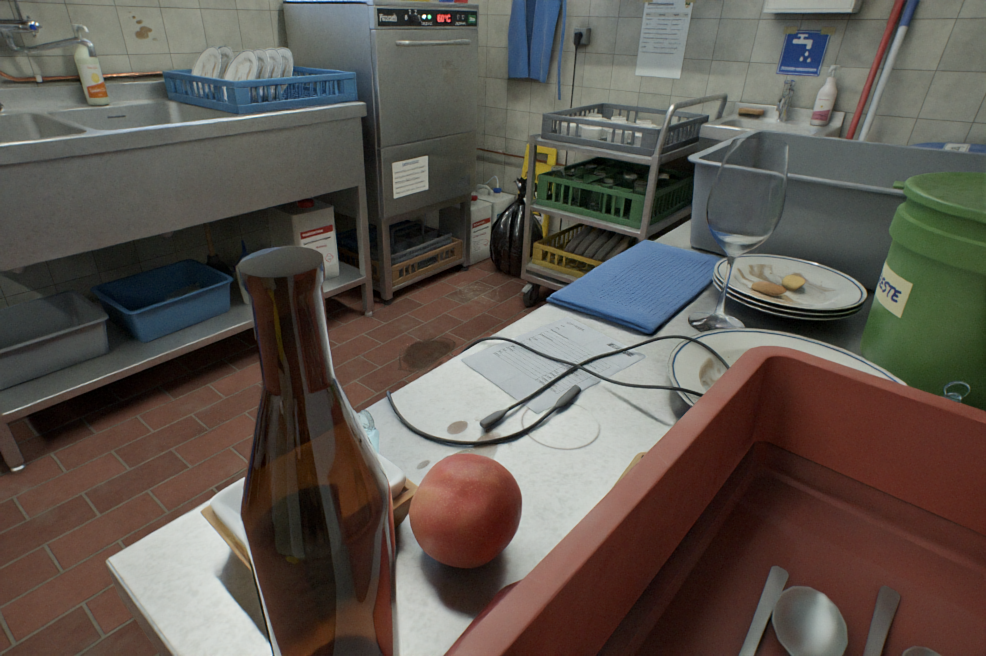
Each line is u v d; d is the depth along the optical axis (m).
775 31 2.192
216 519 0.396
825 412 0.431
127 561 0.407
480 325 2.517
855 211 0.802
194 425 1.877
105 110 1.973
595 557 0.278
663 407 0.580
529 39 2.830
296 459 0.225
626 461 0.508
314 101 2.061
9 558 1.415
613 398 0.593
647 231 2.176
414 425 0.549
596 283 0.821
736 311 0.774
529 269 2.605
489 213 3.089
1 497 1.590
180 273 2.251
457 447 0.522
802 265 0.842
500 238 2.916
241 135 1.837
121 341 1.955
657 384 0.616
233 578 0.396
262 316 0.206
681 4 2.366
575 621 0.278
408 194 2.509
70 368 1.803
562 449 0.521
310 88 2.110
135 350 1.905
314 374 0.220
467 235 2.957
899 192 0.752
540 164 3.027
